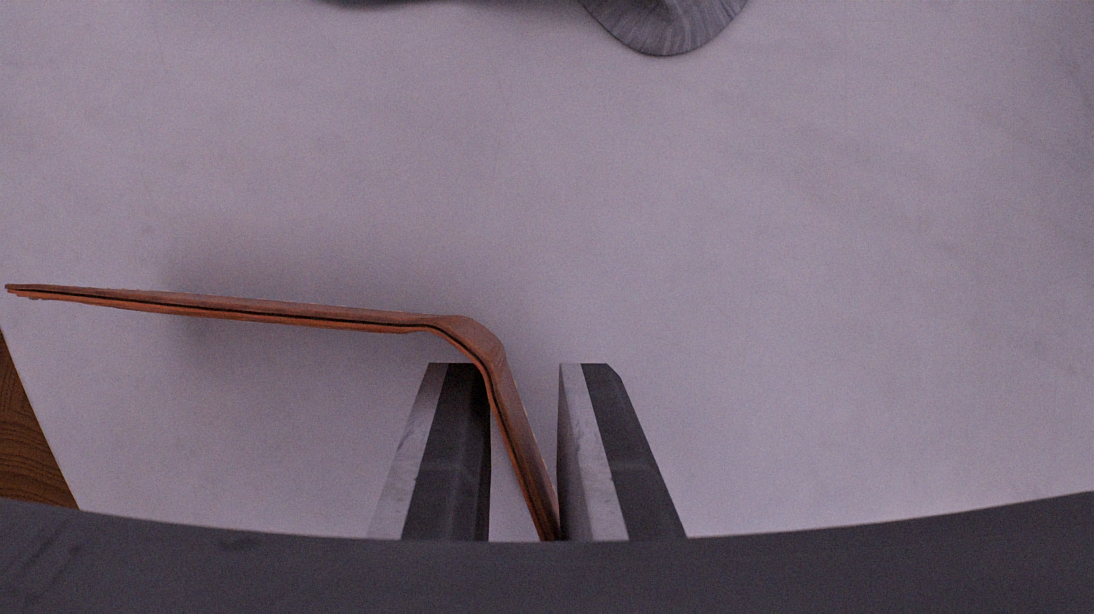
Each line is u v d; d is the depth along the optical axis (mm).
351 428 134
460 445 74
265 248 133
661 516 60
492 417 135
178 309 78
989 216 140
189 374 132
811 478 137
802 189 138
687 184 137
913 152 139
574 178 136
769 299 137
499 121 136
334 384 134
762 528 137
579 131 136
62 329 131
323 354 134
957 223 140
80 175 131
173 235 132
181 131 133
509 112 136
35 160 131
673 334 137
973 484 139
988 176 140
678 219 137
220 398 132
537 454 115
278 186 134
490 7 136
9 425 326
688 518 136
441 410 83
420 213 135
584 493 65
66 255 131
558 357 136
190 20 133
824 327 138
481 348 83
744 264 137
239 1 133
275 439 133
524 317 135
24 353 130
